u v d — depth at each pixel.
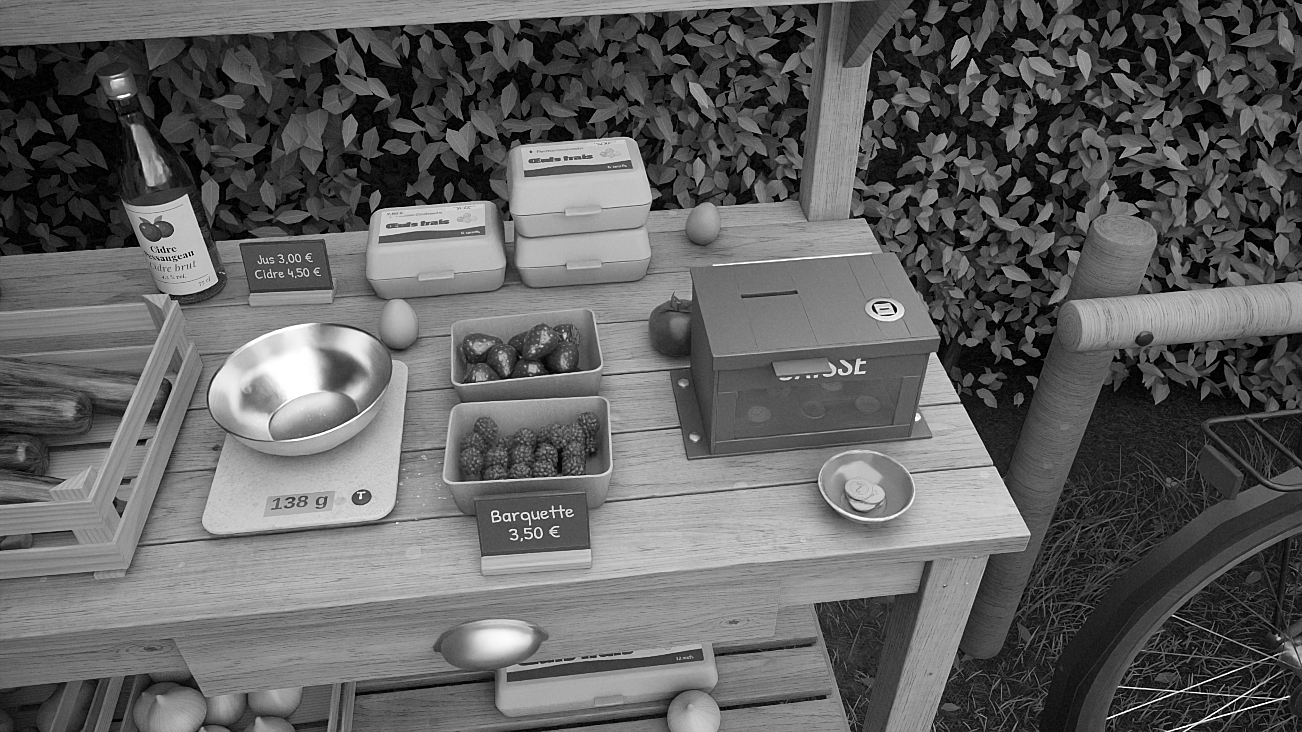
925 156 1.737
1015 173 1.748
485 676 1.476
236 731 1.392
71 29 0.881
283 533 0.896
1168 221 1.657
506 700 1.372
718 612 0.927
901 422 0.961
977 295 2.088
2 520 0.800
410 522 0.905
